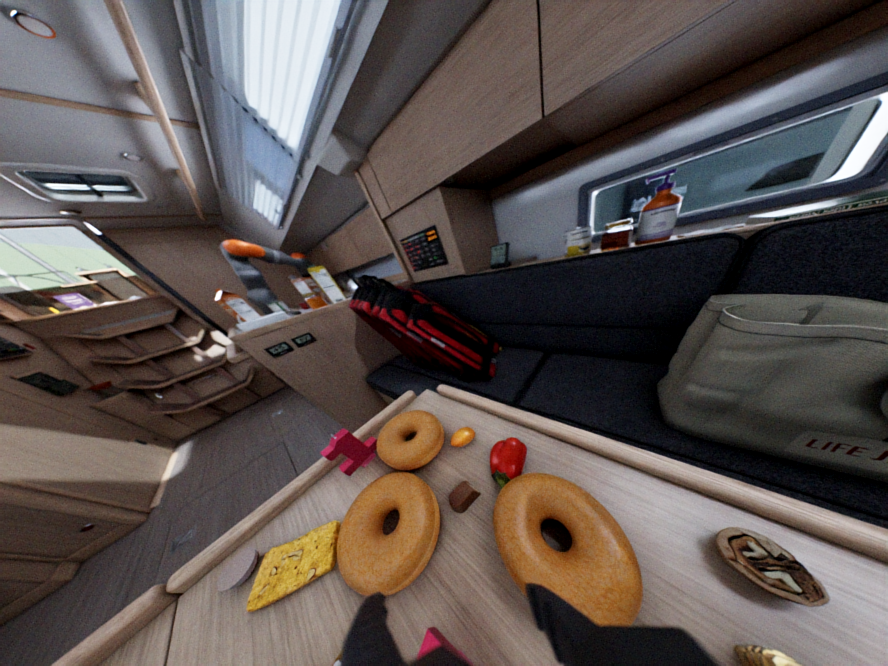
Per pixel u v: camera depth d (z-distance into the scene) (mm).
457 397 331
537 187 835
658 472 177
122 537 904
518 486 171
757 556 120
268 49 529
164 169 1050
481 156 571
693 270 453
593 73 386
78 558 833
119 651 161
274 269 2163
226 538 208
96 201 1133
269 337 709
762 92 481
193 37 573
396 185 784
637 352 624
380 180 810
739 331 260
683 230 691
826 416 263
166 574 722
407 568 144
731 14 313
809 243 353
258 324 748
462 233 844
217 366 1702
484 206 930
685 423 384
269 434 1347
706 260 433
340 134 697
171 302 1815
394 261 1654
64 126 735
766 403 291
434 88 531
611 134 633
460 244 845
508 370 730
